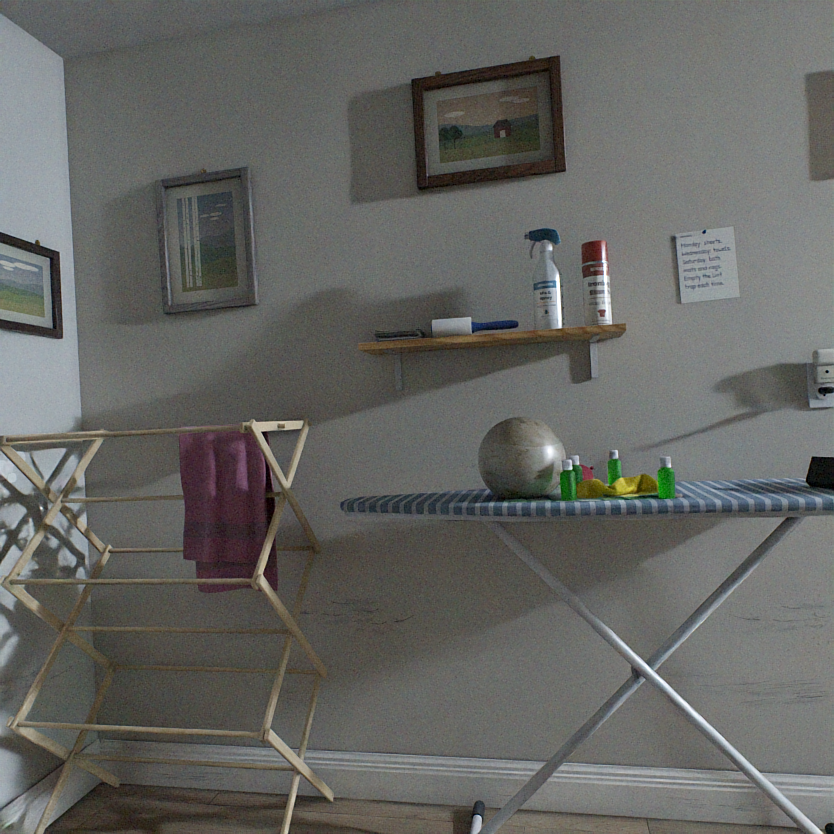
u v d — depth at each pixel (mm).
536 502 1416
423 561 1840
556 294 1654
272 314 1921
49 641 1874
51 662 1739
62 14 1835
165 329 1989
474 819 1703
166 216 1976
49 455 1910
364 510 1563
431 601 1836
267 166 1920
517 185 1779
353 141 1868
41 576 1857
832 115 1627
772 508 1281
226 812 1836
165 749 1992
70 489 1840
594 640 1751
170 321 1985
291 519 1915
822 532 1640
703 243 1687
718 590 1490
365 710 1877
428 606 1838
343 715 1890
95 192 2031
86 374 2043
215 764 1718
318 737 1905
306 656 1910
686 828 1665
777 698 1664
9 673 1733
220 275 1944
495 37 1787
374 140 1856
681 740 1710
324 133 1885
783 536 1458
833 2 1625
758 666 1672
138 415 2009
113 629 1773
